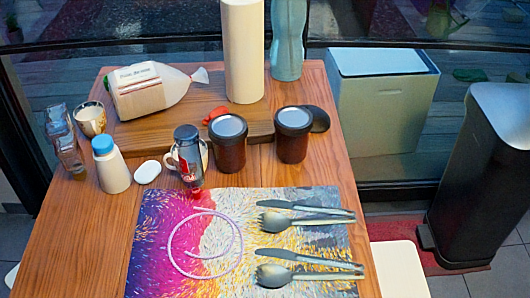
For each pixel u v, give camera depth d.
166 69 0.860
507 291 1.382
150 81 0.822
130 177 0.760
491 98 1.113
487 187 1.136
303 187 0.757
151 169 0.773
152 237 0.674
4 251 1.501
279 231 0.679
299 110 0.767
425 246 1.473
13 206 1.605
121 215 0.708
